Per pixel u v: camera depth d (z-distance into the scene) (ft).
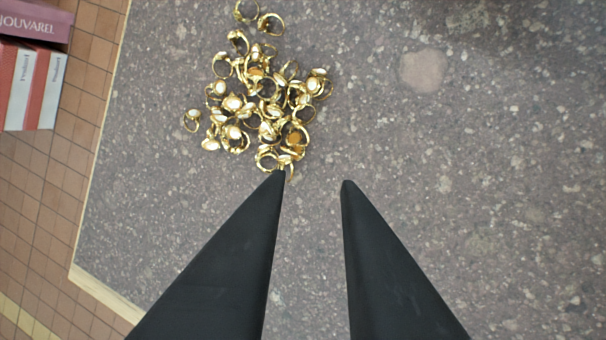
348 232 0.410
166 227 1.233
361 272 0.332
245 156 1.097
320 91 0.968
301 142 1.001
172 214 1.218
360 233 0.382
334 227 1.016
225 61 1.092
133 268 1.305
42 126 5.029
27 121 4.811
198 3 1.107
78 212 5.157
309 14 0.986
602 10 0.759
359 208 0.431
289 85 0.933
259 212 0.389
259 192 0.431
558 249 0.827
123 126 1.260
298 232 1.057
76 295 5.333
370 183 0.968
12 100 4.573
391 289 0.305
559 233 0.824
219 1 1.081
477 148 0.868
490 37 0.837
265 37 1.038
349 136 0.977
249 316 0.259
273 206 0.406
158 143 1.212
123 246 1.312
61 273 5.408
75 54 4.897
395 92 0.924
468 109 0.867
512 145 0.841
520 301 0.865
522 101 0.826
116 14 4.580
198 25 1.114
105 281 1.362
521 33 0.815
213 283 0.281
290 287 1.084
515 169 0.844
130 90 1.234
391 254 0.352
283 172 0.496
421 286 0.314
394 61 0.918
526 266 0.854
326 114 0.994
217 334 0.238
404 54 0.908
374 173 0.962
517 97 0.829
